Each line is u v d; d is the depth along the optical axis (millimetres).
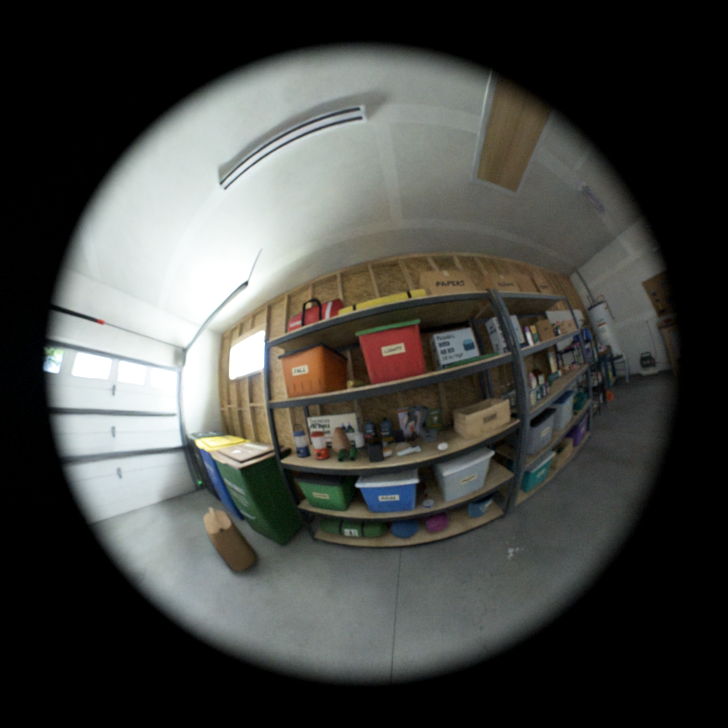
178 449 678
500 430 603
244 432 1773
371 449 817
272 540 494
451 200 673
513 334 668
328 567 337
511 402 813
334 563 391
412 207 876
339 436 1051
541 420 497
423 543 498
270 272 1443
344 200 783
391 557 442
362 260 1660
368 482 756
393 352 861
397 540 602
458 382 1325
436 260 1590
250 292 1621
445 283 897
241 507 589
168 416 694
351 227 1134
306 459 922
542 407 502
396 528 667
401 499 683
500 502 548
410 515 613
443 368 966
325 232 1137
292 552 432
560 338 483
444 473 646
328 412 1550
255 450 981
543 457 418
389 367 858
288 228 942
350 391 846
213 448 807
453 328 1419
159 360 673
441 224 1046
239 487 608
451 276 899
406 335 857
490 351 1281
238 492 607
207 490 786
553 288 919
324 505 762
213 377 1931
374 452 810
